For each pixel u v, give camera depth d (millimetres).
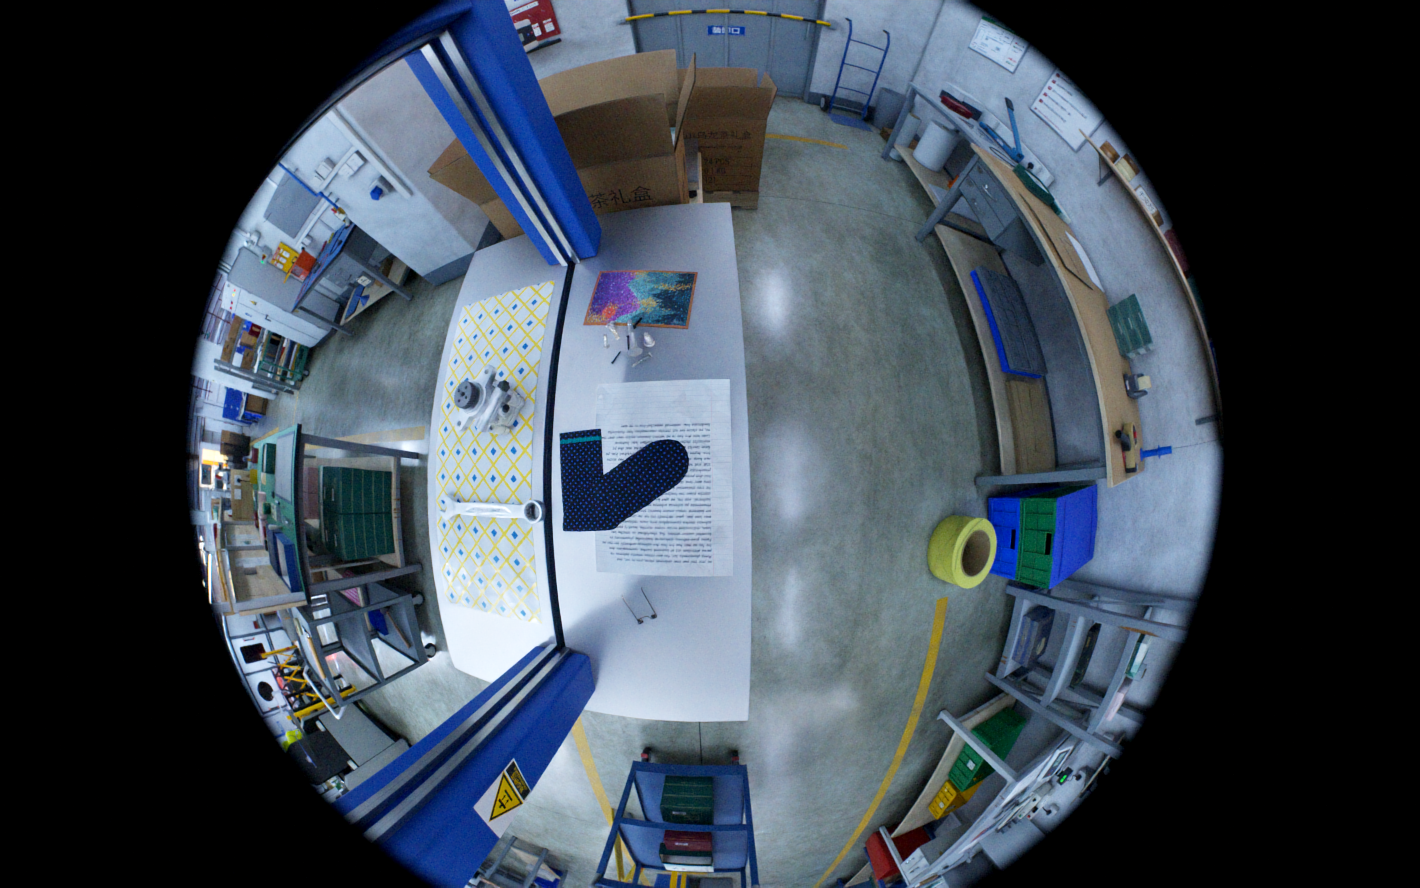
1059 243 442
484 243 1282
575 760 1015
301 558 393
